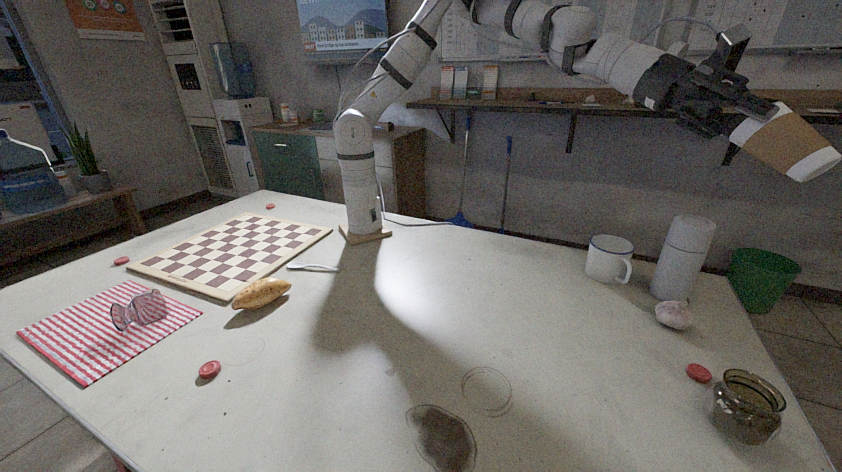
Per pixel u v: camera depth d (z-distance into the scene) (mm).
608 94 1797
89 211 2576
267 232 971
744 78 413
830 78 1438
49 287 763
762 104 413
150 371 544
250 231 980
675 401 477
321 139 2273
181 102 2980
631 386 501
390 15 2159
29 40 2233
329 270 802
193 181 3233
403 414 468
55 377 537
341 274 786
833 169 1546
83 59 2403
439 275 774
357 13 2113
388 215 1088
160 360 564
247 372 538
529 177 2183
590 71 578
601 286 723
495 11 705
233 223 1033
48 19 2221
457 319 640
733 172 1711
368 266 815
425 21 752
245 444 435
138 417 472
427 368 538
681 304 587
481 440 434
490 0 753
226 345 592
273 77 2793
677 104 513
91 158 2330
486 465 407
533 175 2167
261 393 503
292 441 438
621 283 699
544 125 2017
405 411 472
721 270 1903
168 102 2929
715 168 1737
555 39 602
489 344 581
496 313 653
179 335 616
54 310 689
